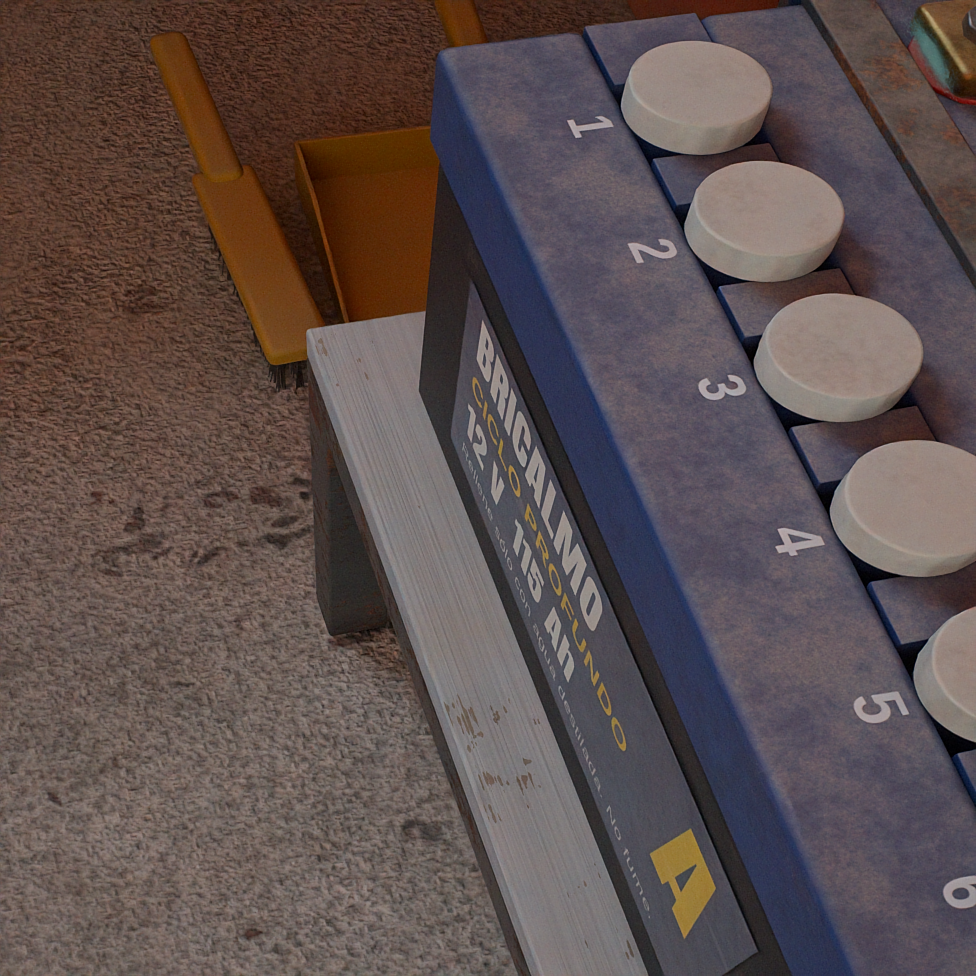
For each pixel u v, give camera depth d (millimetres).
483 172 464
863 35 484
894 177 465
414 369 675
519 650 616
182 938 865
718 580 399
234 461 1008
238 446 1014
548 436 485
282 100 1153
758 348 431
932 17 478
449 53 478
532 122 467
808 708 384
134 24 1180
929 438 423
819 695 386
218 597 963
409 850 896
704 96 456
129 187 1107
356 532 821
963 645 378
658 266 444
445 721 606
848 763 378
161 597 961
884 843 369
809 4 491
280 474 1006
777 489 412
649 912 525
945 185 457
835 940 360
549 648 559
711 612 394
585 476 450
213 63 1166
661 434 418
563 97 472
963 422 426
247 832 895
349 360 675
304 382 1039
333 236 1093
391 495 645
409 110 1156
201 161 1039
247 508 993
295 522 990
